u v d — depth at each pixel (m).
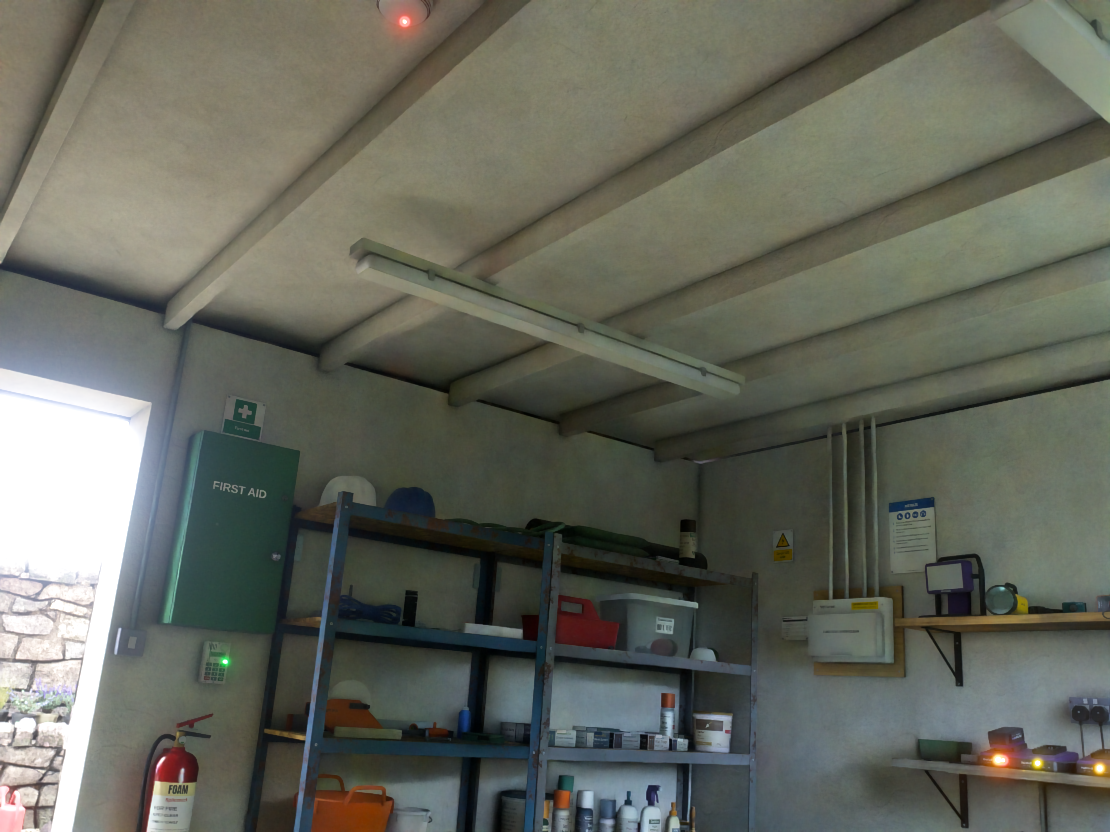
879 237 2.484
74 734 3.232
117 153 2.504
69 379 3.235
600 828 3.807
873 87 1.873
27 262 3.226
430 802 3.749
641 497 4.719
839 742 3.983
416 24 1.887
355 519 3.554
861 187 2.416
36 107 2.319
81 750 3.110
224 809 3.283
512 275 2.828
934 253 2.723
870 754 3.857
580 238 2.573
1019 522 3.582
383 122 2.151
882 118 2.133
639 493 4.716
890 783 3.759
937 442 3.934
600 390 4.122
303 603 3.588
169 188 2.668
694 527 4.386
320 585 3.641
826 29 1.870
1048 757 3.082
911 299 3.028
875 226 2.503
